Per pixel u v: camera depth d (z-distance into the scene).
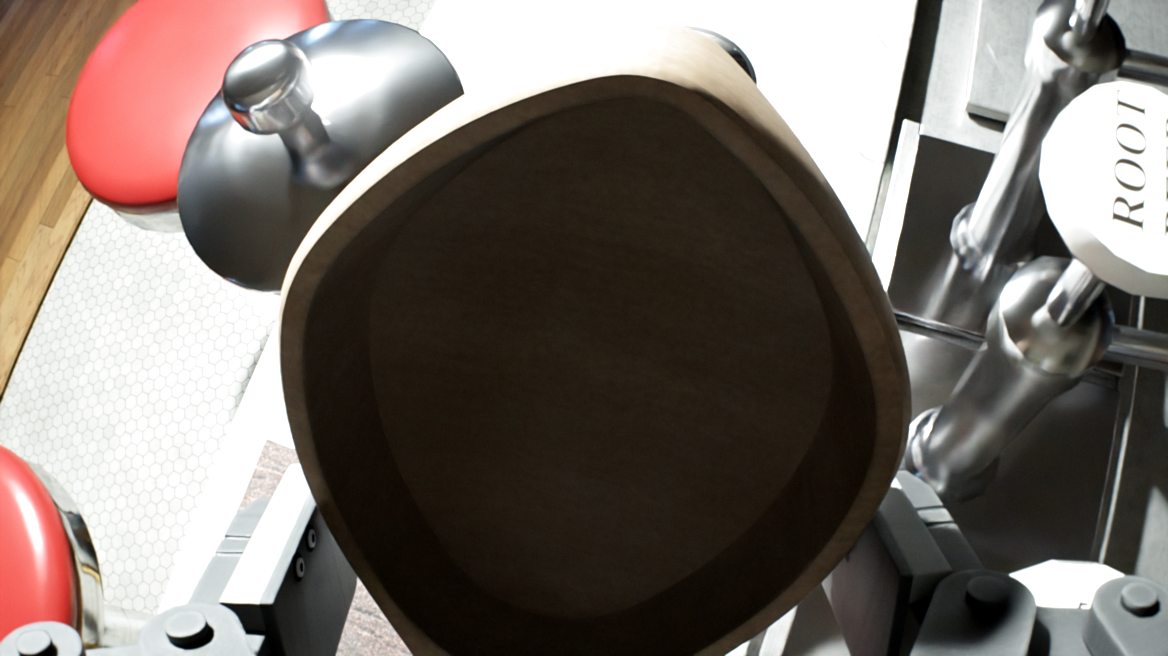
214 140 0.258
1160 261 0.167
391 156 0.092
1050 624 0.093
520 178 0.103
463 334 0.117
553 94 0.082
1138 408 0.430
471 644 0.128
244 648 0.089
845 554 0.111
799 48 0.523
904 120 0.516
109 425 1.580
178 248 1.696
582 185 0.104
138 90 0.945
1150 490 0.412
